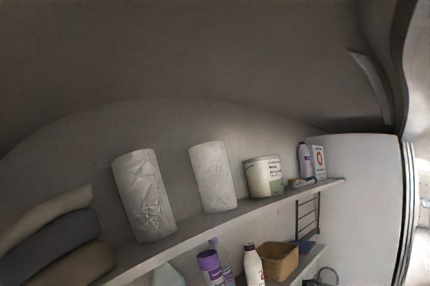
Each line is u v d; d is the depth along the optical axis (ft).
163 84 1.136
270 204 1.799
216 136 2.096
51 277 0.749
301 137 3.567
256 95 1.868
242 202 2.276
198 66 0.944
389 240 3.629
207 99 1.799
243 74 1.228
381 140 2.529
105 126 1.182
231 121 2.175
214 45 0.601
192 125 1.817
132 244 1.621
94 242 0.957
